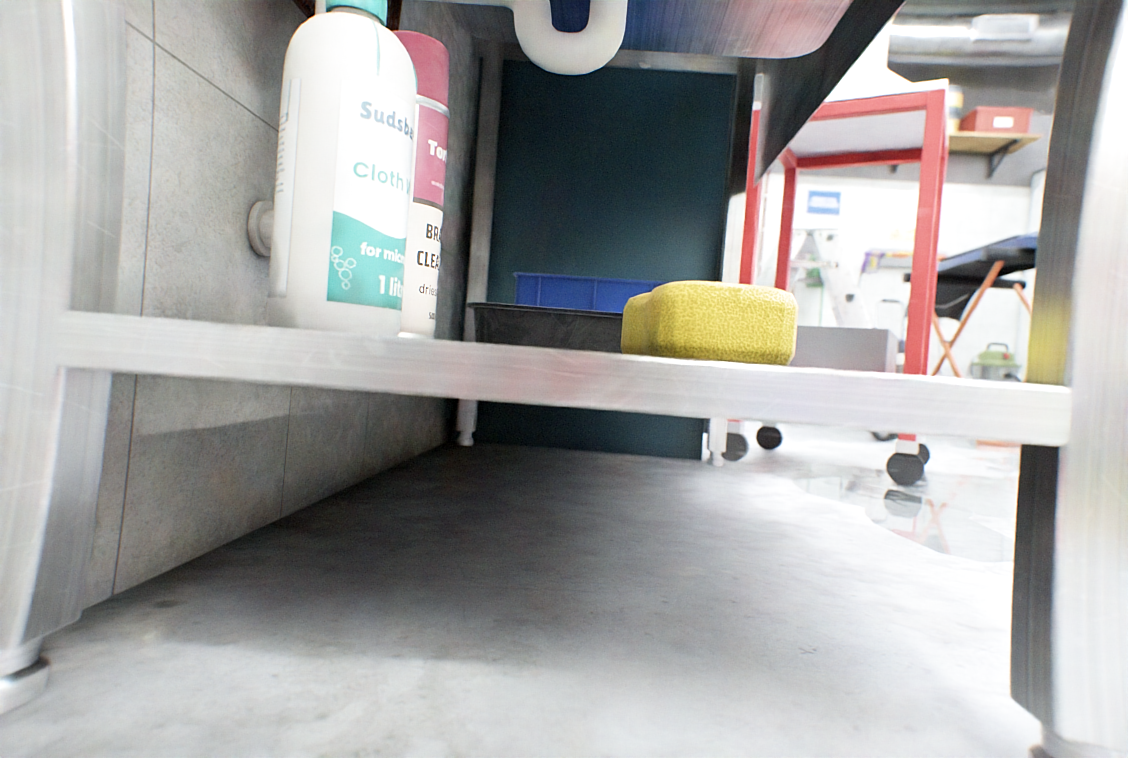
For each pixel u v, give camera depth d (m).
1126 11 0.359
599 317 0.852
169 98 0.540
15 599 0.373
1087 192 0.359
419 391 0.368
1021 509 0.387
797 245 2.664
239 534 0.688
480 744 0.354
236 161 0.633
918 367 1.420
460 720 0.376
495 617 0.525
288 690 0.396
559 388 0.366
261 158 0.675
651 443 1.564
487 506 0.909
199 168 0.580
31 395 0.373
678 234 1.564
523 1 0.659
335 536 0.717
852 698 0.440
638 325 0.595
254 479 0.708
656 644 0.498
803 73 1.149
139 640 0.452
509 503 0.938
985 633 0.584
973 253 3.231
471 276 1.514
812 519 0.996
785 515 1.008
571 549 0.730
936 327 3.342
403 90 0.481
